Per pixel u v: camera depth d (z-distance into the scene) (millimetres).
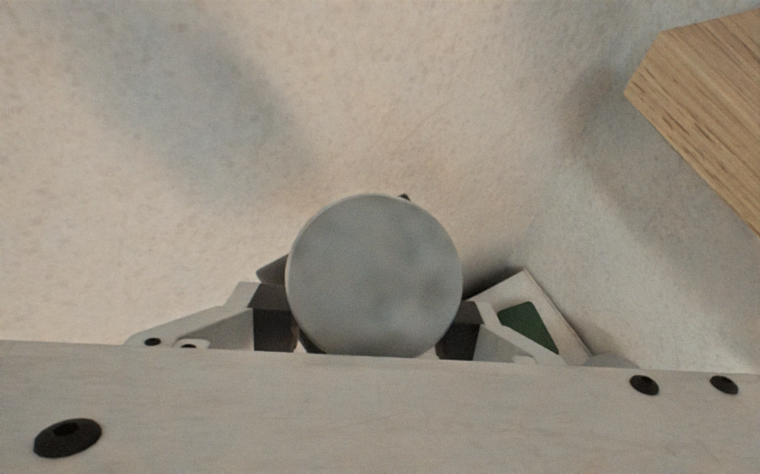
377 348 102
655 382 89
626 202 534
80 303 296
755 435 82
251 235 342
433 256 105
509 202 584
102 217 256
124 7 185
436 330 106
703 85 222
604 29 400
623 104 481
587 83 458
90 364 63
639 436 75
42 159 213
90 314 309
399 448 61
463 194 492
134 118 223
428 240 105
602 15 381
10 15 167
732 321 491
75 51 187
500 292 707
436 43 299
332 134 309
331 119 298
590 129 529
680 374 98
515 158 496
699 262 492
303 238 96
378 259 101
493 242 669
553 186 620
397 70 297
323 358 77
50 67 186
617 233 566
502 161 484
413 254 104
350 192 372
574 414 76
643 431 76
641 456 70
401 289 103
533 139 485
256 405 63
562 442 69
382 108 317
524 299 714
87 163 227
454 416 69
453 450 63
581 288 668
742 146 220
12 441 50
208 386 64
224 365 69
